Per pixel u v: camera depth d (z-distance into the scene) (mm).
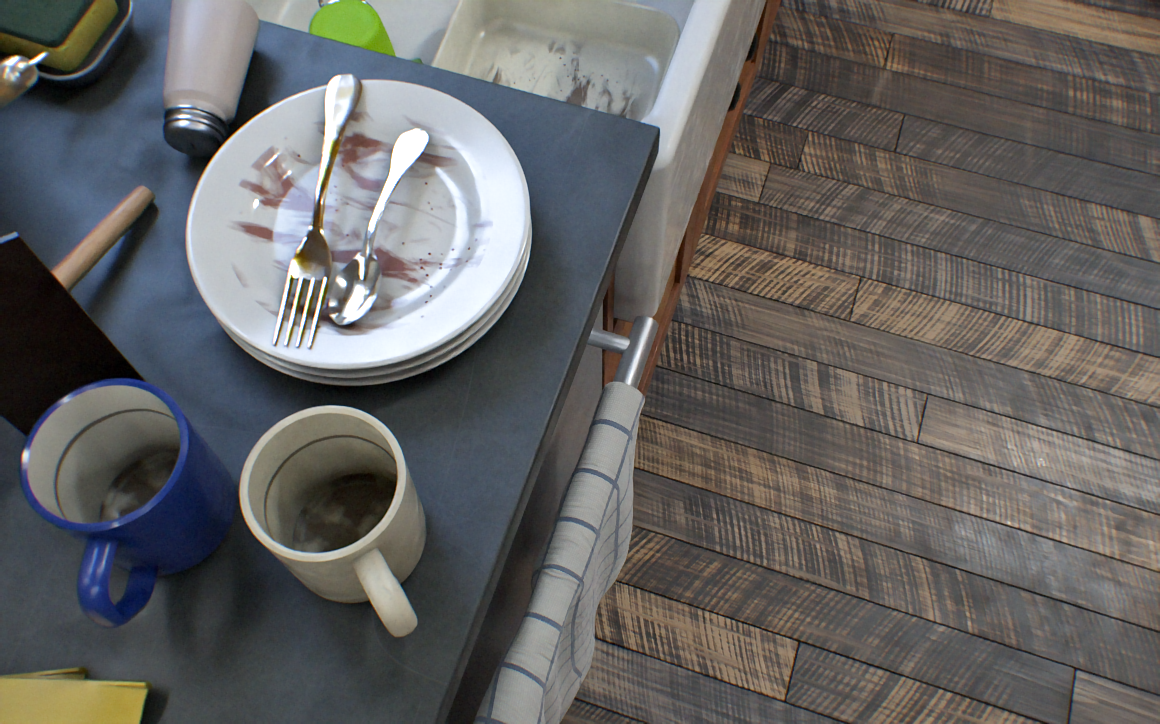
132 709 596
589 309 714
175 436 645
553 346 702
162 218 745
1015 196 1840
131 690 599
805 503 1614
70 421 595
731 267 1785
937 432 1660
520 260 682
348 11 972
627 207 747
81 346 628
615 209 746
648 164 769
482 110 783
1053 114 1911
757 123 1908
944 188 1848
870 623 1539
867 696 1497
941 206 1832
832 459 1643
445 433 677
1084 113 1911
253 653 621
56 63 770
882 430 1662
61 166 763
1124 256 1790
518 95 788
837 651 1523
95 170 761
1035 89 1934
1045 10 2010
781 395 1688
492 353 700
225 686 614
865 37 1987
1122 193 1841
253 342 657
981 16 2007
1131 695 1498
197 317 712
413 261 696
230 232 695
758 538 1591
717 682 1506
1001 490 1621
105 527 553
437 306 671
